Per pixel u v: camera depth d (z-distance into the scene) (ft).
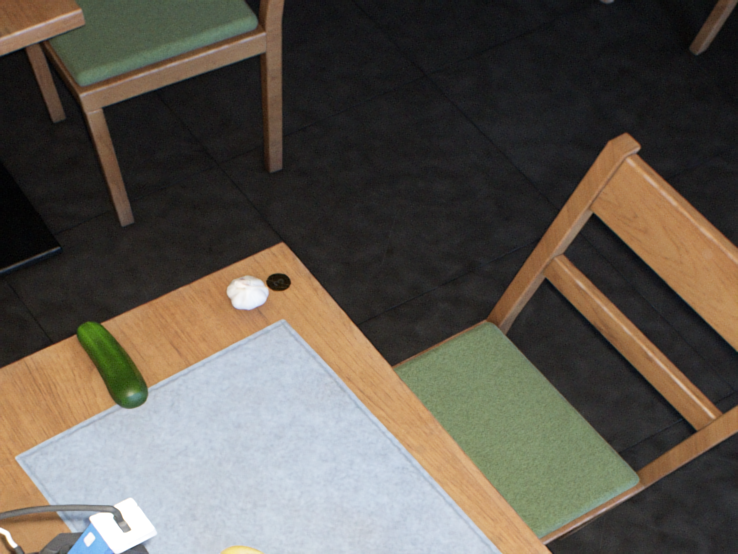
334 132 6.777
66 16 4.020
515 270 6.425
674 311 6.336
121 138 6.740
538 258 4.078
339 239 6.489
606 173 3.474
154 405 3.424
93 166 6.660
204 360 3.485
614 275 6.421
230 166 6.673
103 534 2.068
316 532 3.275
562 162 6.715
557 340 6.255
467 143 6.759
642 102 6.894
